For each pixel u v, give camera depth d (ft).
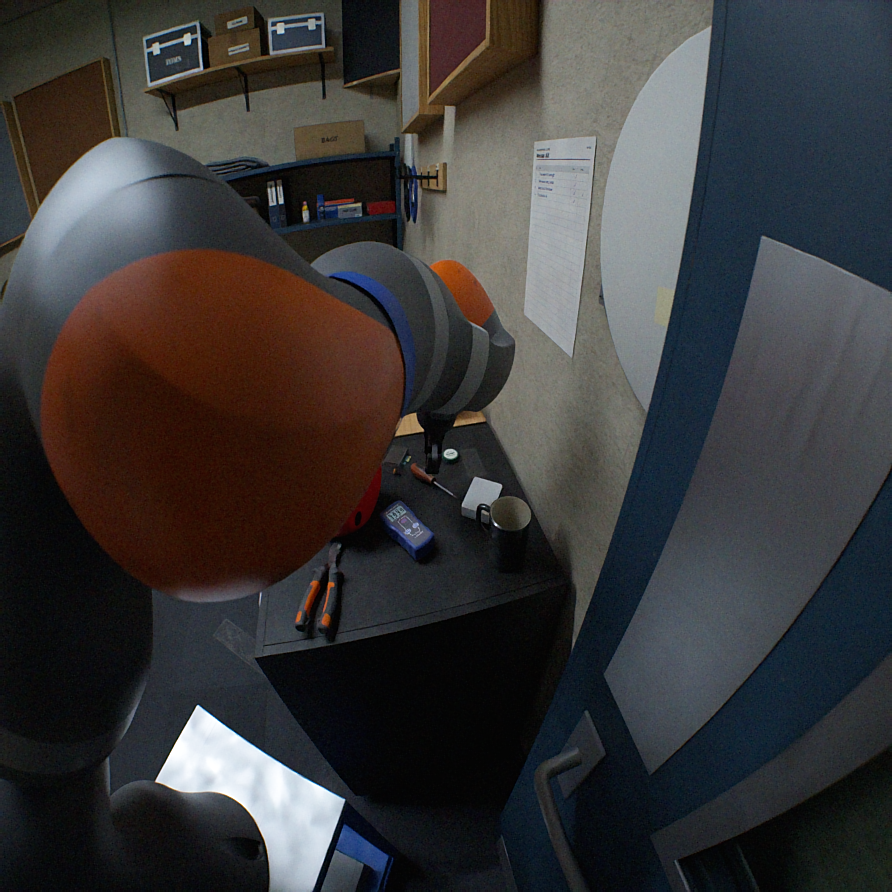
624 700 0.865
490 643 2.276
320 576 2.081
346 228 8.910
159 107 5.690
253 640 4.832
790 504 0.403
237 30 5.053
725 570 0.534
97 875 0.506
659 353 1.219
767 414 0.429
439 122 3.941
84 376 0.228
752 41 0.298
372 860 2.723
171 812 0.965
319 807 1.567
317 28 5.584
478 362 1.234
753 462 0.464
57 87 4.159
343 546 2.350
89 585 0.426
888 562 0.263
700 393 0.561
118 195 0.263
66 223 0.239
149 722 3.639
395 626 1.955
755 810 0.428
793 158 0.306
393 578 2.188
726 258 0.456
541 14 1.497
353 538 2.404
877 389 0.264
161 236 0.274
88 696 0.391
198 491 0.286
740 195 0.402
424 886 2.890
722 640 0.541
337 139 6.670
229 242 0.331
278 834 1.430
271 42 5.427
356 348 0.471
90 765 0.431
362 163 8.179
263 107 6.692
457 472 2.921
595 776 1.044
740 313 0.452
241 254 0.339
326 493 0.411
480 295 1.470
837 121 0.236
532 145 1.948
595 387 1.781
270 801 1.544
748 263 0.419
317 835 1.463
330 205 7.967
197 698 4.050
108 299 0.235
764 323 0.411
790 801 0.363
